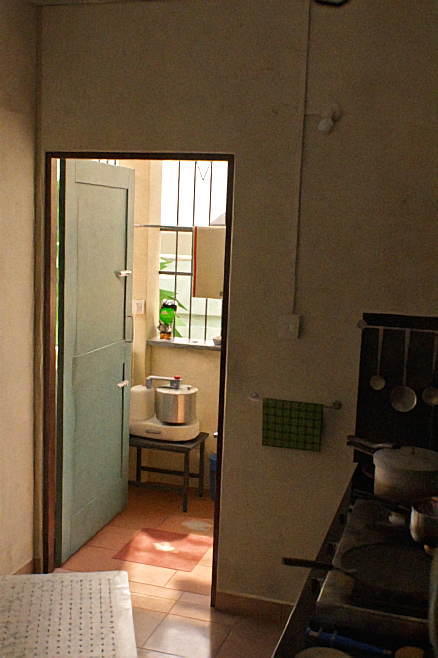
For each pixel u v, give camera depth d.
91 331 4.080
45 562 3.819
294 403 3.255
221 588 3.532
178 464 5.187
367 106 3.073
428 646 1.855
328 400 3.272
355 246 3.157
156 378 4.815
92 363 4.098
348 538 2.262
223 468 3.454
